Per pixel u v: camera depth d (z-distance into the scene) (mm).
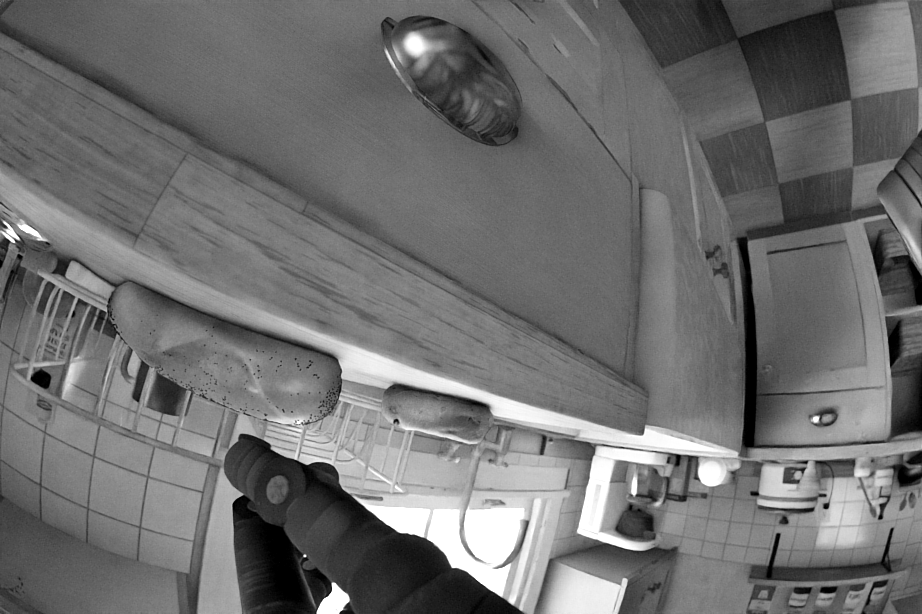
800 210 967
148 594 305
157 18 79
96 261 122
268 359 154
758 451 808
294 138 117
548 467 1131
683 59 694
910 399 651
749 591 890
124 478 405
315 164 122
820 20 397
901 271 744
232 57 101
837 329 748
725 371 498
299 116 119
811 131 683
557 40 300
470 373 137
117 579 285
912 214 92
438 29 144
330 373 157
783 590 769
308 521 62
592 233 255
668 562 1154
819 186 832
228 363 152
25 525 194
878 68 370
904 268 730
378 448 744
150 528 411
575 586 978
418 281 126
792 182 880
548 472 1127
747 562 975
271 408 151
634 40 563
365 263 113
